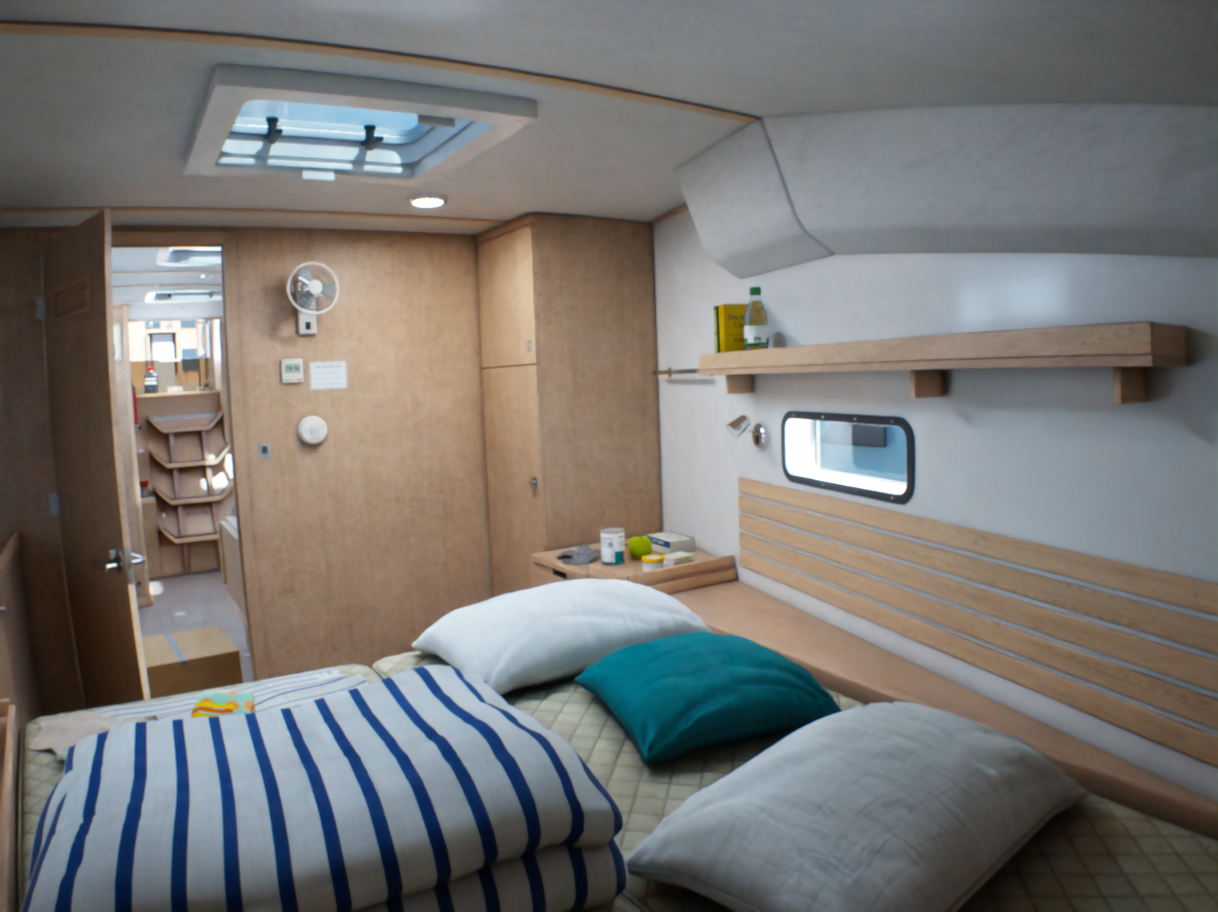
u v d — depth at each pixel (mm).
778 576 2259
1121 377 1065
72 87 1270
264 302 2701
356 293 2873
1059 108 1028
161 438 6291
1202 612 1040
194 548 5994
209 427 6404
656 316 3021
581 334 2856
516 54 1272
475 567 3194
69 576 2370
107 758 909
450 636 1725
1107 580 1206
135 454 4962
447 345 3075
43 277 2303
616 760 1312
